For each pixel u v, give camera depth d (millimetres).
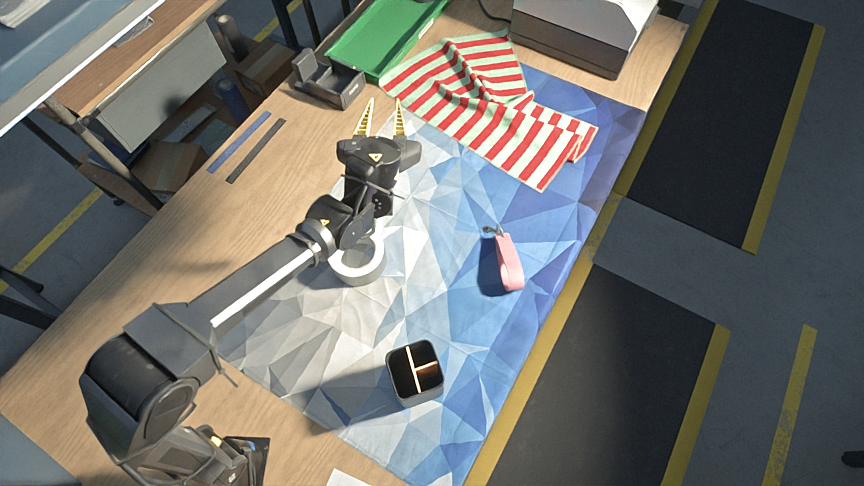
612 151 1022
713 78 2235
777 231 1883
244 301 477
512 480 1498
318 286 897
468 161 1018
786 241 1863
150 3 517
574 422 1571
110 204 1986
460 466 753
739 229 1879
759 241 1861
